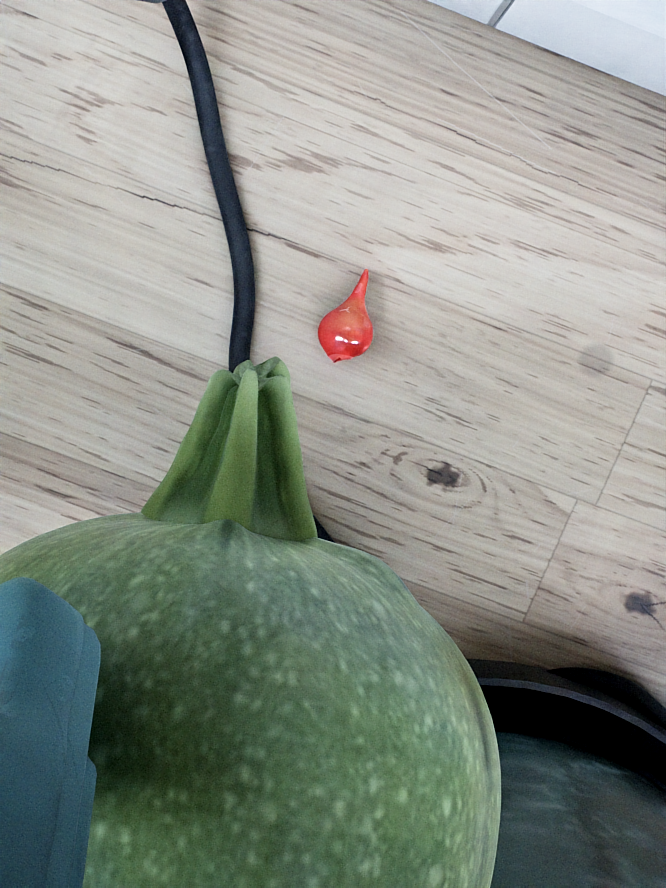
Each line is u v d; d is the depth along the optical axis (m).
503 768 0.330
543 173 0.371
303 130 0.367
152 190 0.368
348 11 0.364
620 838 0.304
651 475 0.382
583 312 0.376
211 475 0.192
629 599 0.387
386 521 0.381
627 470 0.382
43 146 0.365
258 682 0.154
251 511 0.187
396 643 0.169
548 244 0.373
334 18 0.364
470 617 0.385
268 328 0.373
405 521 0.381
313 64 0.365
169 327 0.372
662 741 0.368
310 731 0.154
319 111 0.367
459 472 0.380
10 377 0.372
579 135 0.370
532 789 0.320
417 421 0.378
